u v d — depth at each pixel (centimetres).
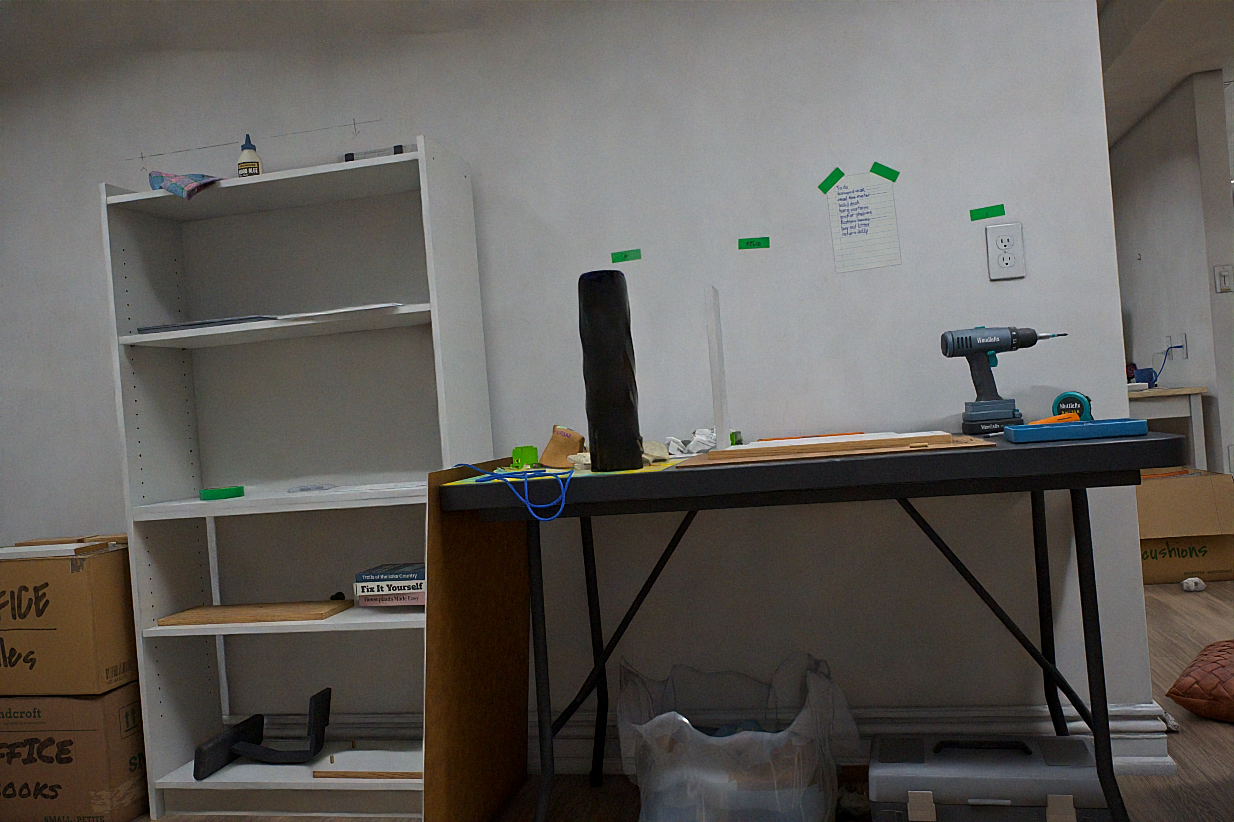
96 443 266.0
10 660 227.2
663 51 230.3
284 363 248.0
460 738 192.1
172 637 238.2
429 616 176.2
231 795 227.1
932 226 217.9
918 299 218.9
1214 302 433.0
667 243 230.9
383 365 242.1
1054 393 213.1
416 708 247.1
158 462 238.3
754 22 225.6
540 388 238.4
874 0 219.7
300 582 253.5
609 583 235.6
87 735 223.4
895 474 158.7
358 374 243.6
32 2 267.8
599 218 234.4
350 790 220.5
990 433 201.5
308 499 218.4
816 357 224.0
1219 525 379.5
